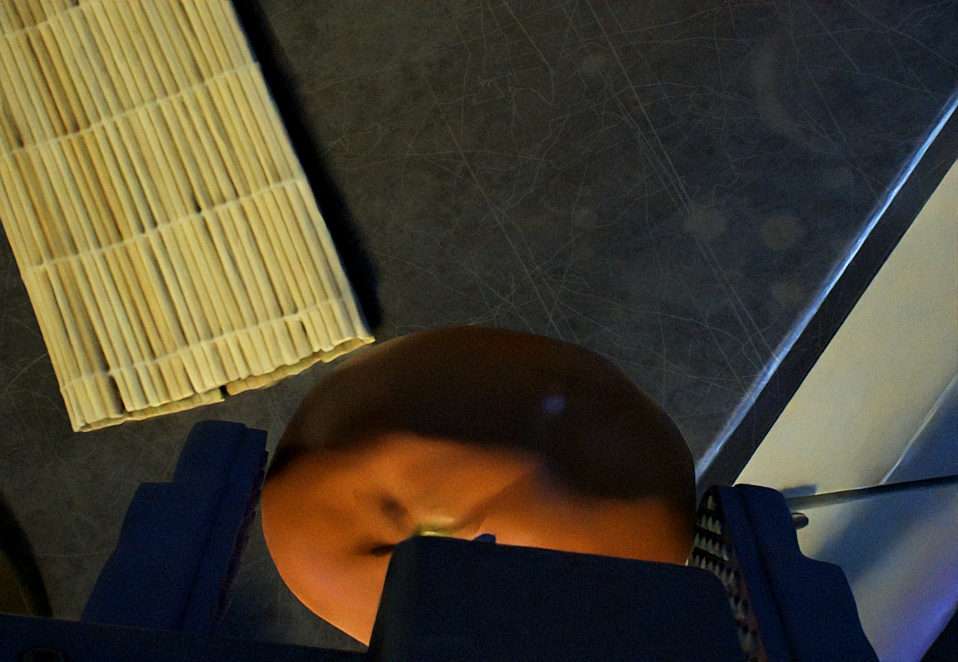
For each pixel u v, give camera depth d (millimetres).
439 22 573
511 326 555
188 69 601
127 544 225
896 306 626
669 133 538
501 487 246
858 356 626
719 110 532
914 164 509
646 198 540
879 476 780
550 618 162
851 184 514
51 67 626
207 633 208
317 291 571
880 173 511
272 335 579
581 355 264
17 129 629
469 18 568
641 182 541
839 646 225
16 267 636
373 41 582
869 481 769
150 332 602
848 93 516
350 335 564
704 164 533
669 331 534
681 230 534
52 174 622
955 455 897
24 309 633
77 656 179
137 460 610
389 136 578
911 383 719
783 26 526
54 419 625
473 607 162
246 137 590
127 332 604
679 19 539
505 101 561
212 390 594
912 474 837
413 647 154
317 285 571
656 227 538
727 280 527
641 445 255
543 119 555
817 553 773
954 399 809
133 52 610
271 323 580
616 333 541
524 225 556
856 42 516
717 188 531
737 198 528
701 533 270
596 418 253
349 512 254
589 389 256
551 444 248
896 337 653
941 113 506
